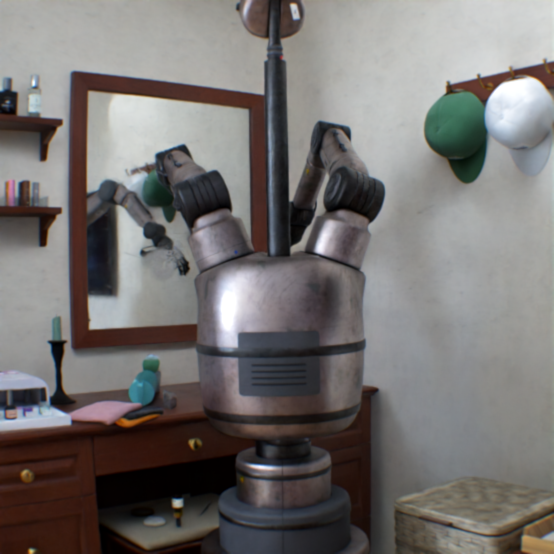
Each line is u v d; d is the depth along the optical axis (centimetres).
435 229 220.8
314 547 157.4
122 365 239.3
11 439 165.0
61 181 227.8
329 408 155.2
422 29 222.5
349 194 168.3
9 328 216.7
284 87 168.6
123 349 239.7
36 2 222.0
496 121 186.8
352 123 248.7
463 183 212.0
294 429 153.9
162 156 199.3
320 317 153.7
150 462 188.8
